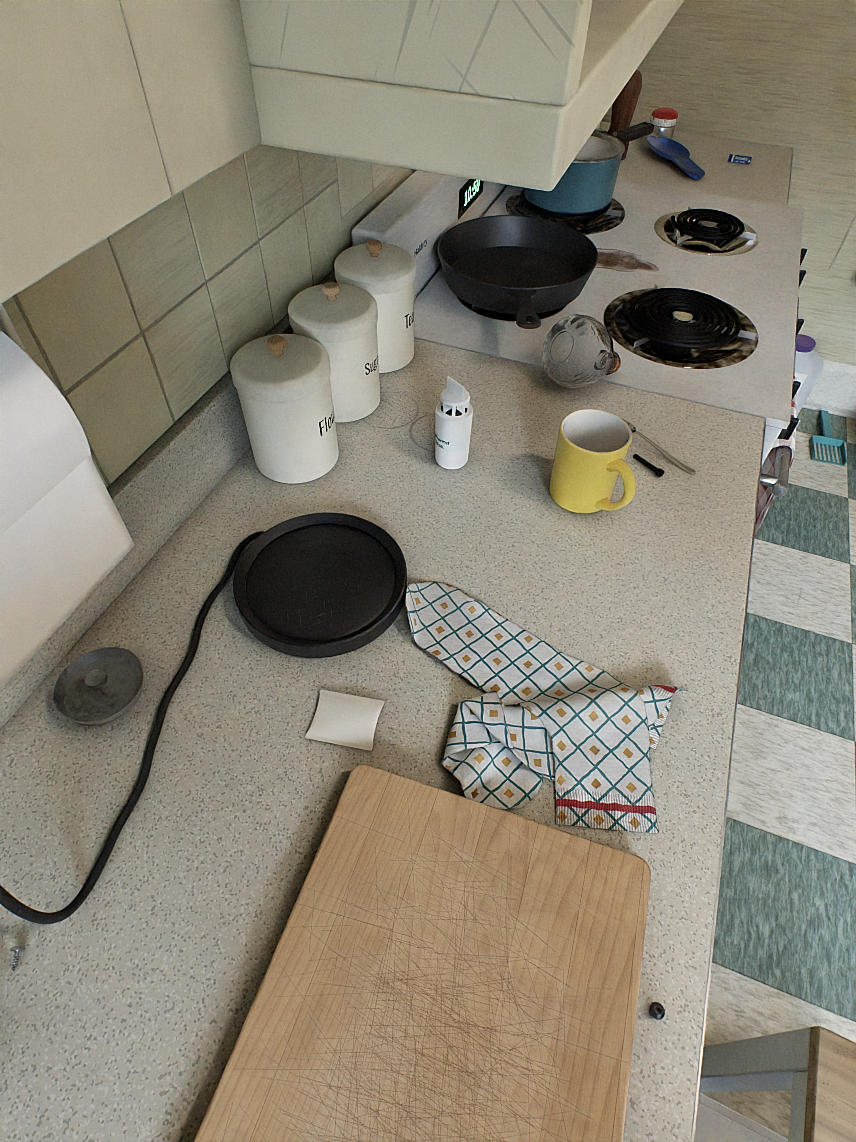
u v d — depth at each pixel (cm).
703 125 194.1
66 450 27.1
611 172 120.8
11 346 24.9
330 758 57.1
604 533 74.7
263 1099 40.6
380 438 85.1
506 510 76.9
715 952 128.0
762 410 89.7
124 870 51.1
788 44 174.7
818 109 181.9
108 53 17.5
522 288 96.2
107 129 18.2
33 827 53.1
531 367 95.9
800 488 213.3
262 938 48.2
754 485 80.2
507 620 66.6
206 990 46.1
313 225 84.6
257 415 72.0
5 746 57.5
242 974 46.7
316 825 53.5
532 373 94.9
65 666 62.8
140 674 61.1
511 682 61.8
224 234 69.0
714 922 49.3
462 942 46.2
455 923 47.0
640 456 83.4
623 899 48.1
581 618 67.1
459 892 48.3
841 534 200.3
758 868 138.1
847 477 217.0
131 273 58.7
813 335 224.8
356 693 61.2
